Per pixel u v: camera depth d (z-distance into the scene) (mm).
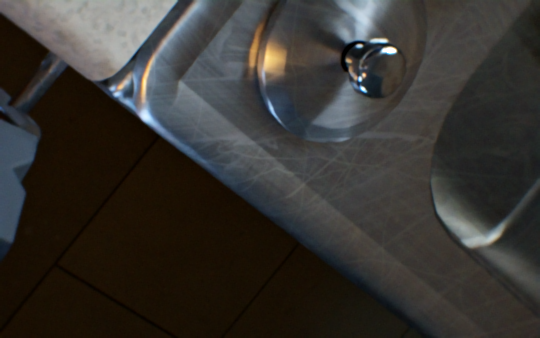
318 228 442
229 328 1689
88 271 1521
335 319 1791
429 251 481
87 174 1461
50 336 1532
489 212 894
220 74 393
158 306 1604
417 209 468
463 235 889
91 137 1443
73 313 1536
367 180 447
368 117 425
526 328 535
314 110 411
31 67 1364
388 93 399
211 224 1594
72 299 1526
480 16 443
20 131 108
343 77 410
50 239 1472
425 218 472
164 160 1512
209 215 1586
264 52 394
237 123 405
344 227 450
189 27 378
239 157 409
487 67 830
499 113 856
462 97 830
